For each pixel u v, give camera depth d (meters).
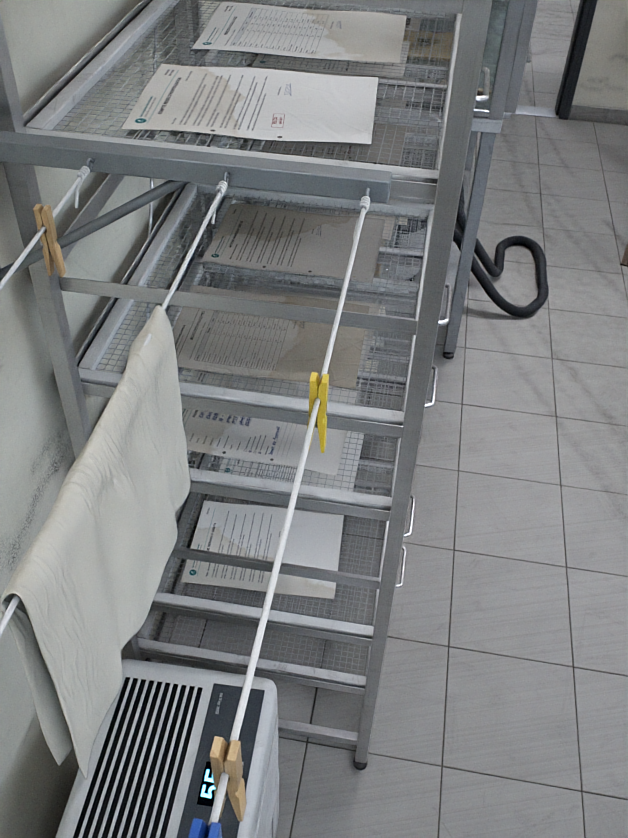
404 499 1.187
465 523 2.319
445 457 2.507
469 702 1.924
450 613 2.103
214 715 1.253
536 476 2.459
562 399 2.717
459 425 2.612
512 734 1.870
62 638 0.521
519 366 2.836
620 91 4.219
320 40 1.211
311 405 0.592
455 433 2.585
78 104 1.032
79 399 1.173
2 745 1.185
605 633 2.070
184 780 1.182
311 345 1.260
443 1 0.736
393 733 1.865
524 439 2.573
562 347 2.921
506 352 2.891
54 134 0.934
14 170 0.926
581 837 1.711
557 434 2.597
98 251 1.289
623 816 1.745
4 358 1.035
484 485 2.427
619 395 2.739
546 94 4.595
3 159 0.848
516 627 2.076
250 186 0.821
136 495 0.598
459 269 2.605
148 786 1.173
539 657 2.016
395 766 1.809
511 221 3.558
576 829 1.723
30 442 1.141
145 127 0.975
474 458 2.507
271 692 1.290
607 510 2.369
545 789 1.782
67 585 0.514
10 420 1.074
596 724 1.894
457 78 0.776
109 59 1.109
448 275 2.921
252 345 1.258
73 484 0.520
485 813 1.741
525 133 4.215
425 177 0.883
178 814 1.147
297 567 1.411
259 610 1.530
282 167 0.808
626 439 2.586
